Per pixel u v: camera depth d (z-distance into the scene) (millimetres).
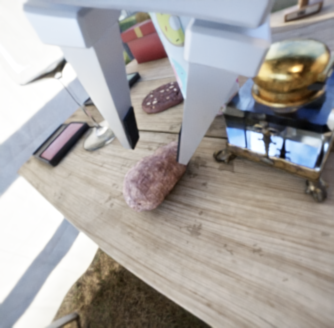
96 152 296
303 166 125
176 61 191
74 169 291
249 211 143
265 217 134
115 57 76
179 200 177
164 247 152
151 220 174
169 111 290
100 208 211
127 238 171
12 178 658
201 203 166
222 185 169
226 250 131
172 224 163
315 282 97
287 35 317
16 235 689
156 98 314
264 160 147
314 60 97
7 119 609
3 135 609
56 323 701
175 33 164
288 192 139
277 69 106
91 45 57
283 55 105
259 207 142
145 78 437
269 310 97
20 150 663
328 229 111
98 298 859
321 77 101
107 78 75
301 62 99
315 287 96
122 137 118
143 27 438
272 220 131
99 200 220
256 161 159
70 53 65
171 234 157
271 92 122
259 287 107
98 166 268
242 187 159
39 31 55
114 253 165
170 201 180
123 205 200
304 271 102
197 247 141
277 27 359
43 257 788
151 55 506
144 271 144
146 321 726
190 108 75
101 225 194
